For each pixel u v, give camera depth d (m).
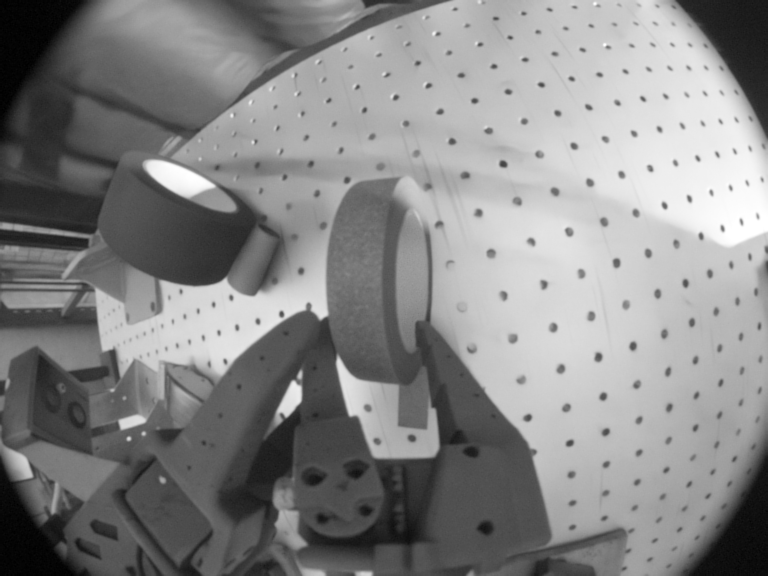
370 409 0.203
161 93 0.191
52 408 0.064
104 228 0.130
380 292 0.095
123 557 0.050
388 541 0.054
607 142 0.148
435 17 0.180
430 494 0.059
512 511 0.059
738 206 0.107
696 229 0.124
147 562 0.053
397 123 0.191
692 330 0.125
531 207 0.164
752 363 0.101
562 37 0.148
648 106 0.130
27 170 0.157
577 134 0.151
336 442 0.068
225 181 0.244
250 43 0.205
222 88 0.226
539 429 0.161
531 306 0.164
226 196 0.215
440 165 0.182
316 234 0.211
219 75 0.212
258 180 0.230
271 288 0.224
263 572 0.195
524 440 0.077
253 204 0.231
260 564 0.229
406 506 0.063
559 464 0.155
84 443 0.076
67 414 0.073
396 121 0.191
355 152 0.201
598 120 0.146
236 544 0.057
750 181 0.099
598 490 0.143
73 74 0.115
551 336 0.160
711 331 0.119
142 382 0.298
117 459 0.198
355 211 0.104
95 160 0.232
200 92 0.214
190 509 0.061
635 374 0.140
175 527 0.056
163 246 0.142
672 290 0.132
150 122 0.241
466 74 0.174
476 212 0.184
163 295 0.277
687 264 0.127
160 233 0.137
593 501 0.143
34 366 0.062
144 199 0.127
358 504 0.057
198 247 0.156
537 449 0.160
